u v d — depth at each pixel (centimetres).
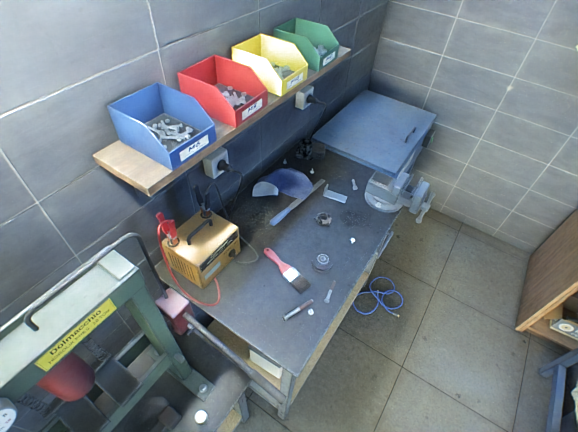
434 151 236.2
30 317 56.2
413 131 180.6
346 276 119.5
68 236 84.9
